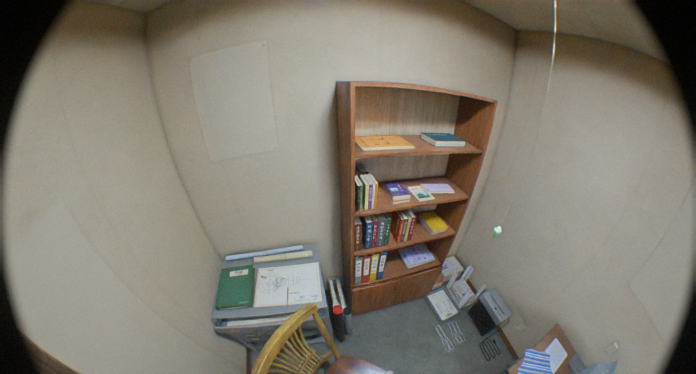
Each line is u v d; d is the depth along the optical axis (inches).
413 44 33.12
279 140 40.05
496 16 28.16
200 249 43.75
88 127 10.78
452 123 45.87
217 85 29.57
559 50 22.25
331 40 30.25
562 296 33.39
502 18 27.85
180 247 35.01
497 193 58.15
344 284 73.89
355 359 42.68
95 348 7.64
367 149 35.20
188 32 20.92
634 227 14.16
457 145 39.68
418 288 67.08
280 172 44.40
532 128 39.60
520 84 38.54
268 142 39.63
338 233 59.84
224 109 32.83
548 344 28.40
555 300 35.57
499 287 59.18
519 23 26.25
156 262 26.05
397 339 61.22
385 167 49.47
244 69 29.50
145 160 25.10
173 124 30.47
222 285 43.72
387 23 29.64
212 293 44.76
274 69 31.21
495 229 13.96
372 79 36.71
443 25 30.69
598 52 12.51
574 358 21.89
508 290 54.76
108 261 14.75
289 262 53.15
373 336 62.63
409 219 47.29
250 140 38.25
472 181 44.50
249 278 46.28
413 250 65.94
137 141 22.38
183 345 26.24
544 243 40.95
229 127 35.28
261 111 35.43
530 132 40.64
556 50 23.06
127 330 14.52
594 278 24.17
